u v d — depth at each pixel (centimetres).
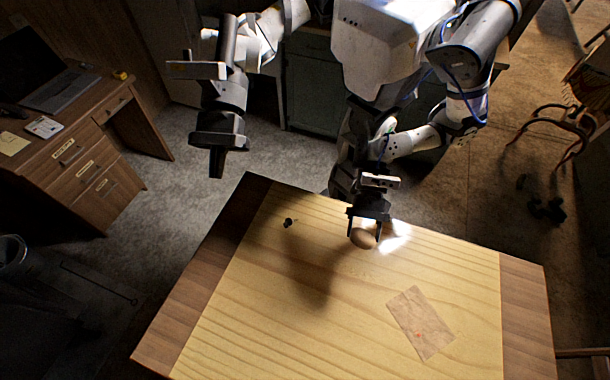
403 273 91.1
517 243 176.9
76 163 143.4
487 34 53.4
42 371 118.8
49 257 171.8
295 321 82.9
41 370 118.1
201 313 84.5
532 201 189.9
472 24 54.7
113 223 185.9
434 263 93.0
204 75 41.7
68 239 179.3
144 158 219.0
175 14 178.6
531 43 318.0
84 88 145.5
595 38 301.8
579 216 188.0
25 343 107.6
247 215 104.1
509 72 285.1
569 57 301.0
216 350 78.6
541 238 178.8
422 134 77.8
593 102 171.7
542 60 297.8
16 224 167.6
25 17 142.2
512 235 180.1
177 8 174.6
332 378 74.8
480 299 86.4
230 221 102.7
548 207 192.2
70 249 175.3
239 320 83.1
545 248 174.9
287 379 74.7
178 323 82.9
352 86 81.9
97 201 162.3
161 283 163.0
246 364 76.7
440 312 84.2
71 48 166.5
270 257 94.4
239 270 91.8
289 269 92.0
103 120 150.2
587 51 307.9
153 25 192.5
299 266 92.5
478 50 53.0
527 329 81.8
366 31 63.8
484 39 53.4
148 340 80.4
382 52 63.9
